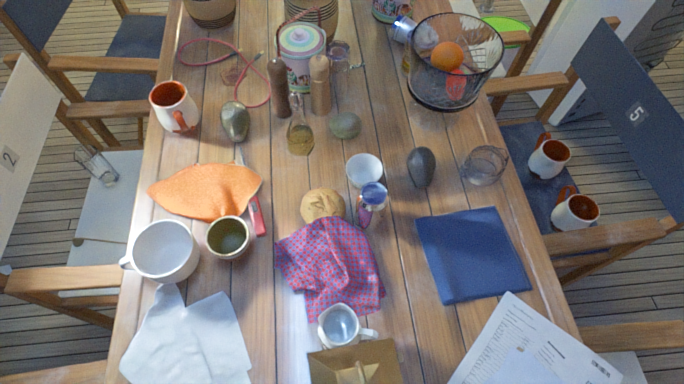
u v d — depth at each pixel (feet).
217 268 2.697
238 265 2.706
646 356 4.658
